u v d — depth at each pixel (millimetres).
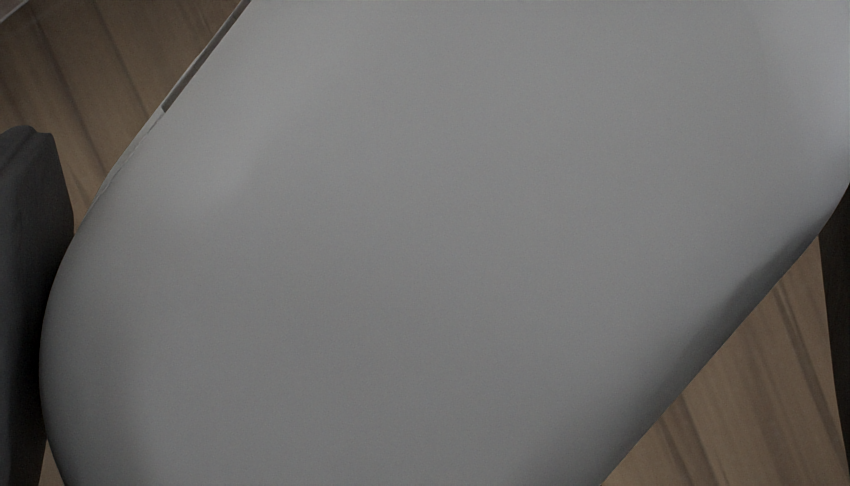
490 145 127
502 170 127
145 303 130
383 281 129
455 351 130
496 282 129
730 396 489
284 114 127
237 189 128
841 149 129
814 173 128
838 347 145
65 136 460
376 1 125
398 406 131
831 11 126
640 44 125
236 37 130
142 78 458
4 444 133
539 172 127
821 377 489
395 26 125
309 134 127
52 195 145
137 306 130
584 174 127
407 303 130
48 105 458
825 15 126
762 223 129
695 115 126
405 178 127
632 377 132
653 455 491
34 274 139
